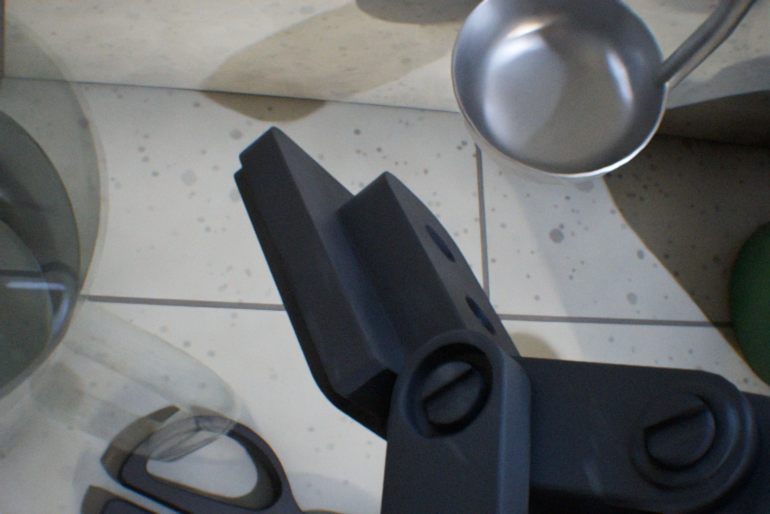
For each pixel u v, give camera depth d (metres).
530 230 0.503
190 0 0.405
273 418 0.451
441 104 0.499
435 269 0.123
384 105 0.498
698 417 0.096
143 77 0.463
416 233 0.127
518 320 0.490
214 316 0.455
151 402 0.439
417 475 0.104
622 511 0.104
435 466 0.104
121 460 0.430
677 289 0.516
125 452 0.431
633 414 0.101
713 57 0.457
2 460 0.418
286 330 0.462
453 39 0.441
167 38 0.432
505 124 0.387
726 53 0.453
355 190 0.486
